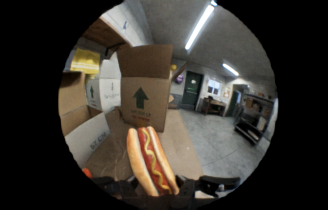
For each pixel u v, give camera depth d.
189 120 2.099
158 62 0.152
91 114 0.135
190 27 0.602
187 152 0.161
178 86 2.744
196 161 0.123
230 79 2.188
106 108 0.265
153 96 0.206
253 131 0.676
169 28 0.727
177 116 0.429
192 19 0.385
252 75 0.823
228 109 2.666
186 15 0.324
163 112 0.220
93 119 0.089
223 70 1.993
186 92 3.024
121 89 0.206
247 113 1.165
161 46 0.119
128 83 0.198
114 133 0.170
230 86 2.233
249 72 0.855
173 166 0.111
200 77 2.797
